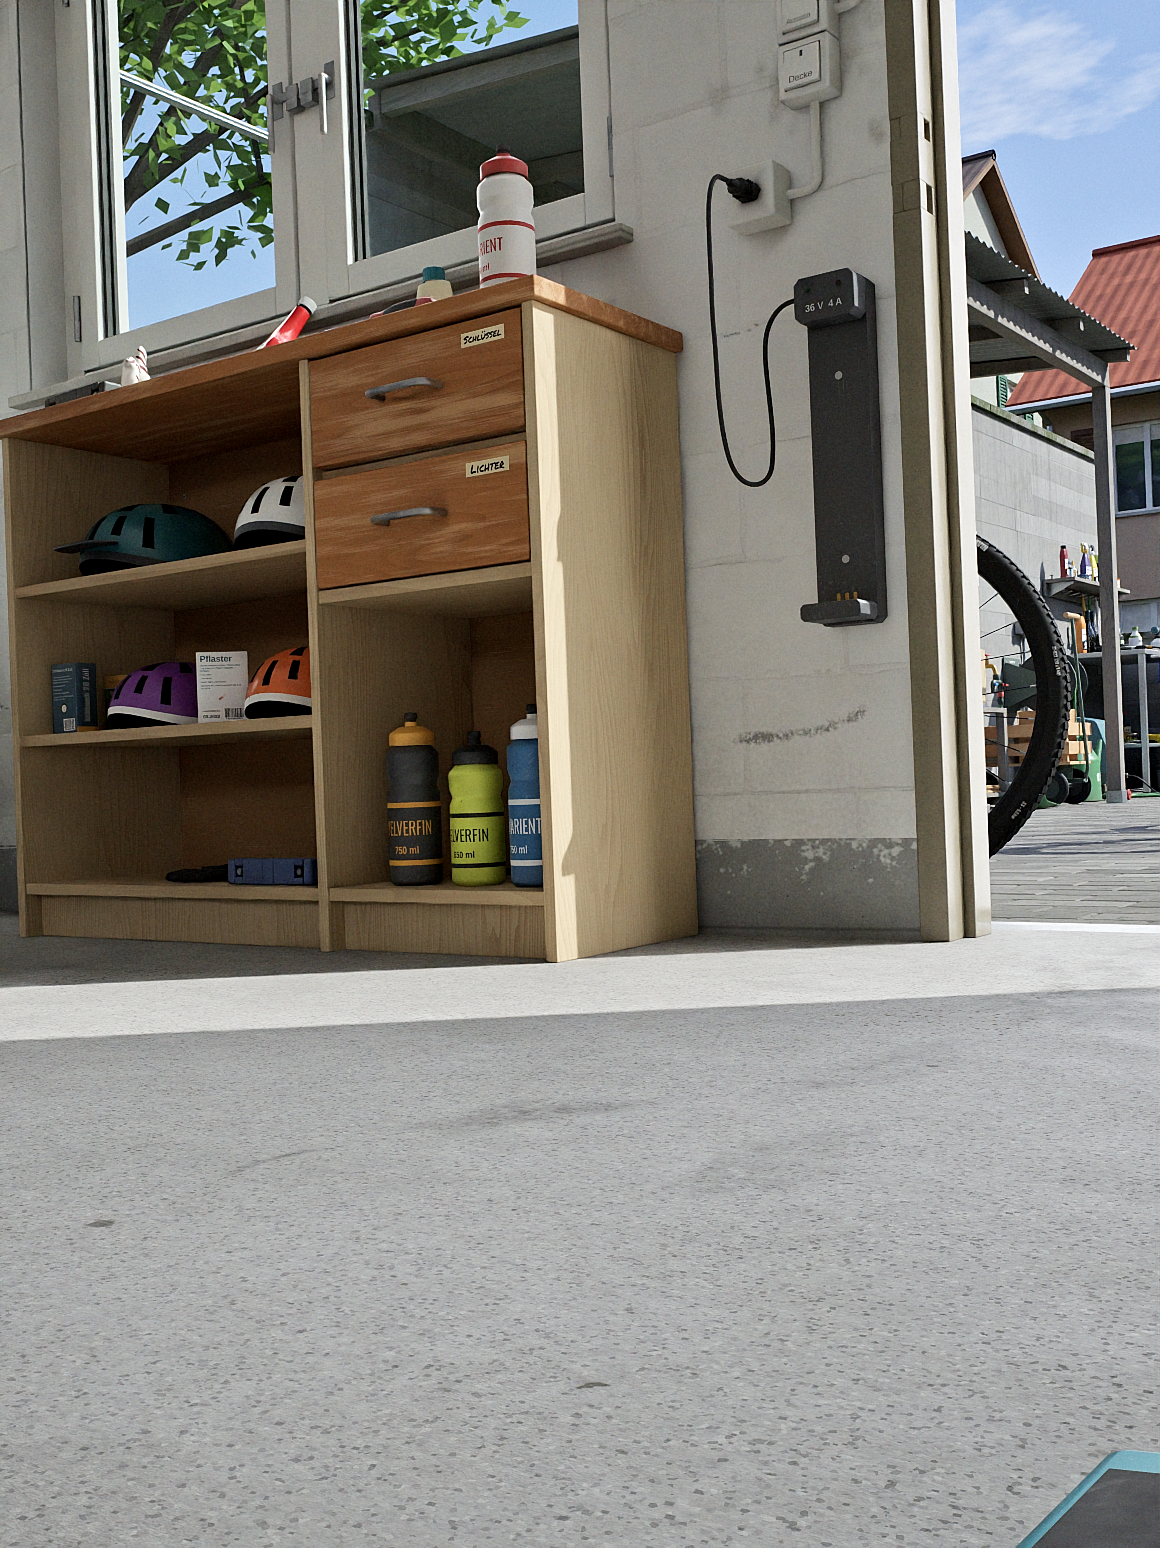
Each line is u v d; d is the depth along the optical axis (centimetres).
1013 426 918.1
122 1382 60.9
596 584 202.9
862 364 201.8
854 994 157.1
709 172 218.4
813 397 206.0
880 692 204.9
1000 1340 61.8
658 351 217.1
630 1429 54.7
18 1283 73.8
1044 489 958.6
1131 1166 87.3
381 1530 48.0
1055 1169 87.3
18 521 257.9
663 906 213.4
